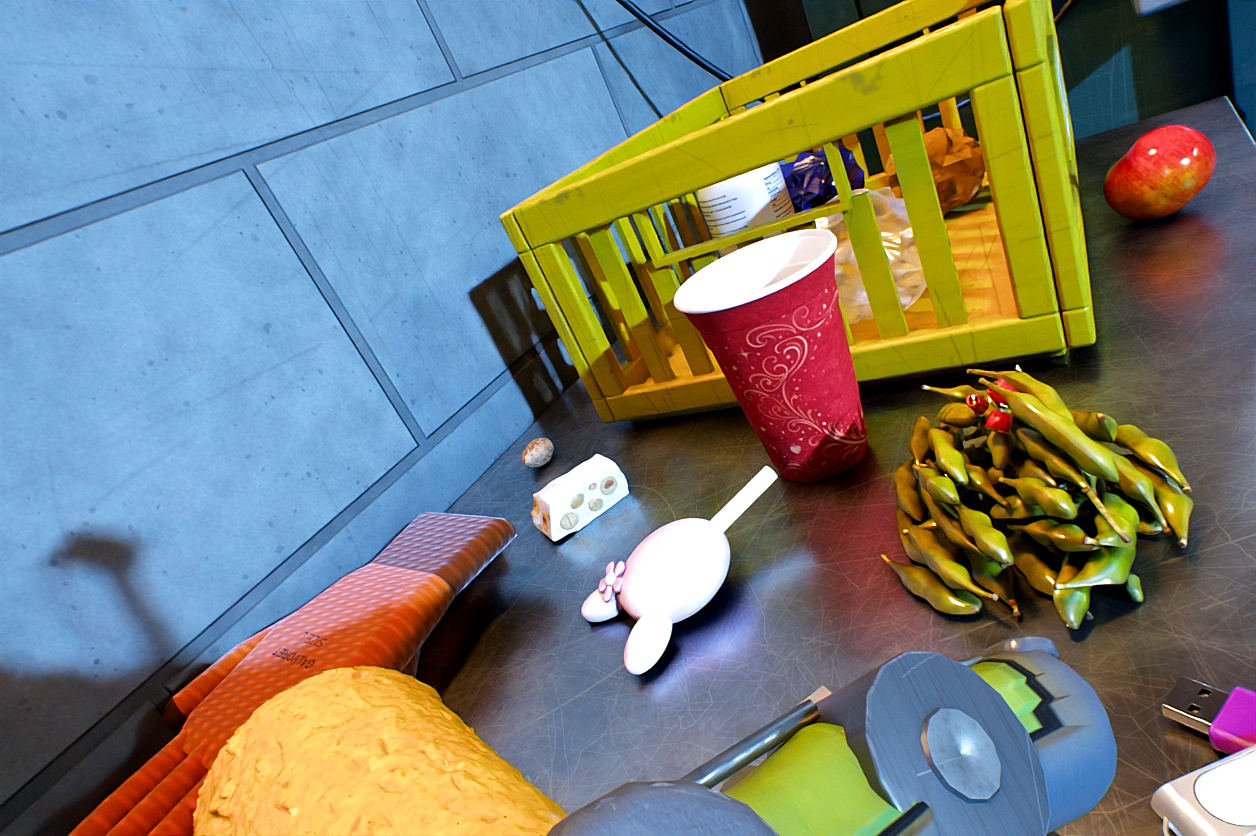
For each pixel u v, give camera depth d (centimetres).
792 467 35.7
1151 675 20.5
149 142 41.0
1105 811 18.1
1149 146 42.0
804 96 33.3
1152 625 21.8
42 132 37.0
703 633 29.8
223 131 44.5
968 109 106.1
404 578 36.0
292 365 46.3
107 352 38.2
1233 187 44.1
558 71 71.9
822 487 35.1
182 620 39.6
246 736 22.0
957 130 56.9
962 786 5.8
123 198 39.6
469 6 62.9
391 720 20.8
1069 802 6.5
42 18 37.6
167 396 40.3
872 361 39.2
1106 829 17.7
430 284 56.0
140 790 30.7
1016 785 6.0
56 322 36.6
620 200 40.5
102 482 37.4
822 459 34.8
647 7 87.3
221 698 33.1
